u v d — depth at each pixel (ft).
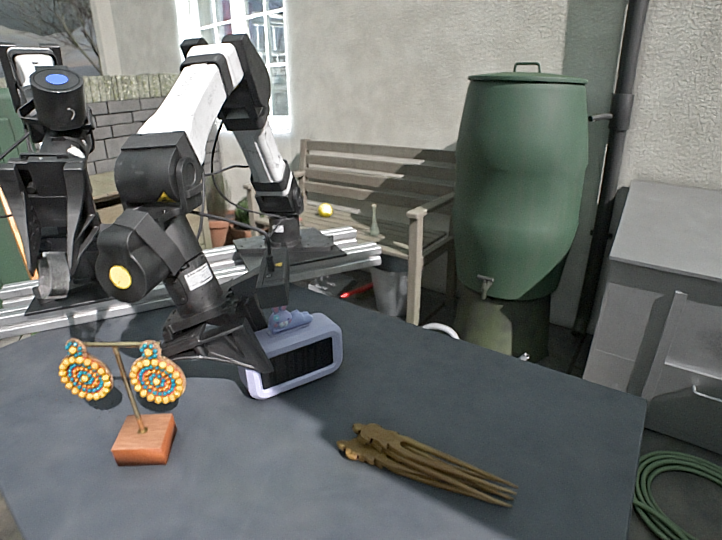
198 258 1.517
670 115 4.986
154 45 11.159
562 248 5.201
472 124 5.016
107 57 12.981
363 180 7.952
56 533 1.145
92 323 2.315
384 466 1.375
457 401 1.700
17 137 5.529
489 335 5.827
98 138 8.275
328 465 1.414
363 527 1.188
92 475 1.343
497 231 5.102
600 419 1.546
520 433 1.513
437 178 7.071
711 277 3.695
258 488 1.322
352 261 2.946
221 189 10.330
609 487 1.259
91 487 1.297
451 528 1.172
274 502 1.273
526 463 1.381
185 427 1.578
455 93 6.674
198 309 1.527
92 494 1.272
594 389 1.711
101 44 12.973
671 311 4.044
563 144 4.600
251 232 8.161
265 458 1.443
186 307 1.522
